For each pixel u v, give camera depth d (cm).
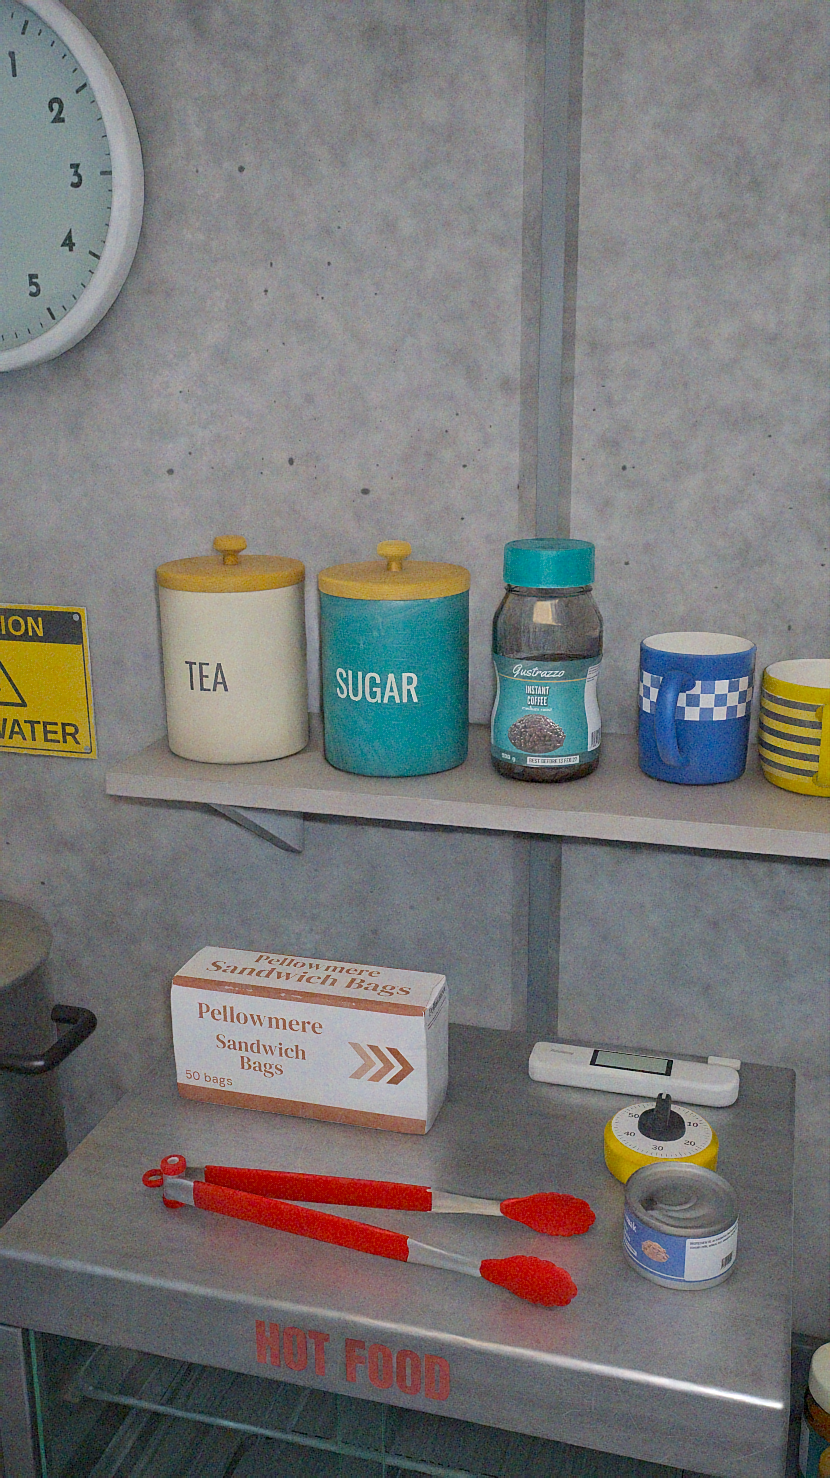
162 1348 78.6
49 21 100.4
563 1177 86.5
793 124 92.3
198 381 109.3
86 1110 133.8
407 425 105.5
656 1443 70.8
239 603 96.5
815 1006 109.5
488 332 101.8
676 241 96.4
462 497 105.9
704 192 95.0
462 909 116.0
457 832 114.1
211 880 122.3
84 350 111.3
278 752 100.9
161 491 112.9
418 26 97.2
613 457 101.8
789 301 95.4
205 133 103.6
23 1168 107.5
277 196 103.4
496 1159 88.4
